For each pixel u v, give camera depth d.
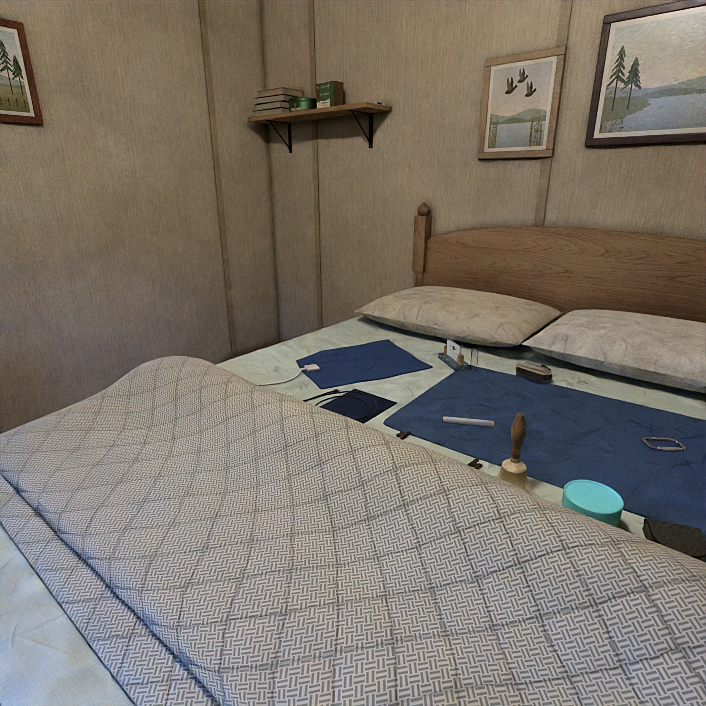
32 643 0.582
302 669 0.530
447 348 1.542
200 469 0.892
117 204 2.139
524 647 0.546
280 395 1.003
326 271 2.684
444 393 1.306
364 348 1.651
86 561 0.689
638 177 1.633
